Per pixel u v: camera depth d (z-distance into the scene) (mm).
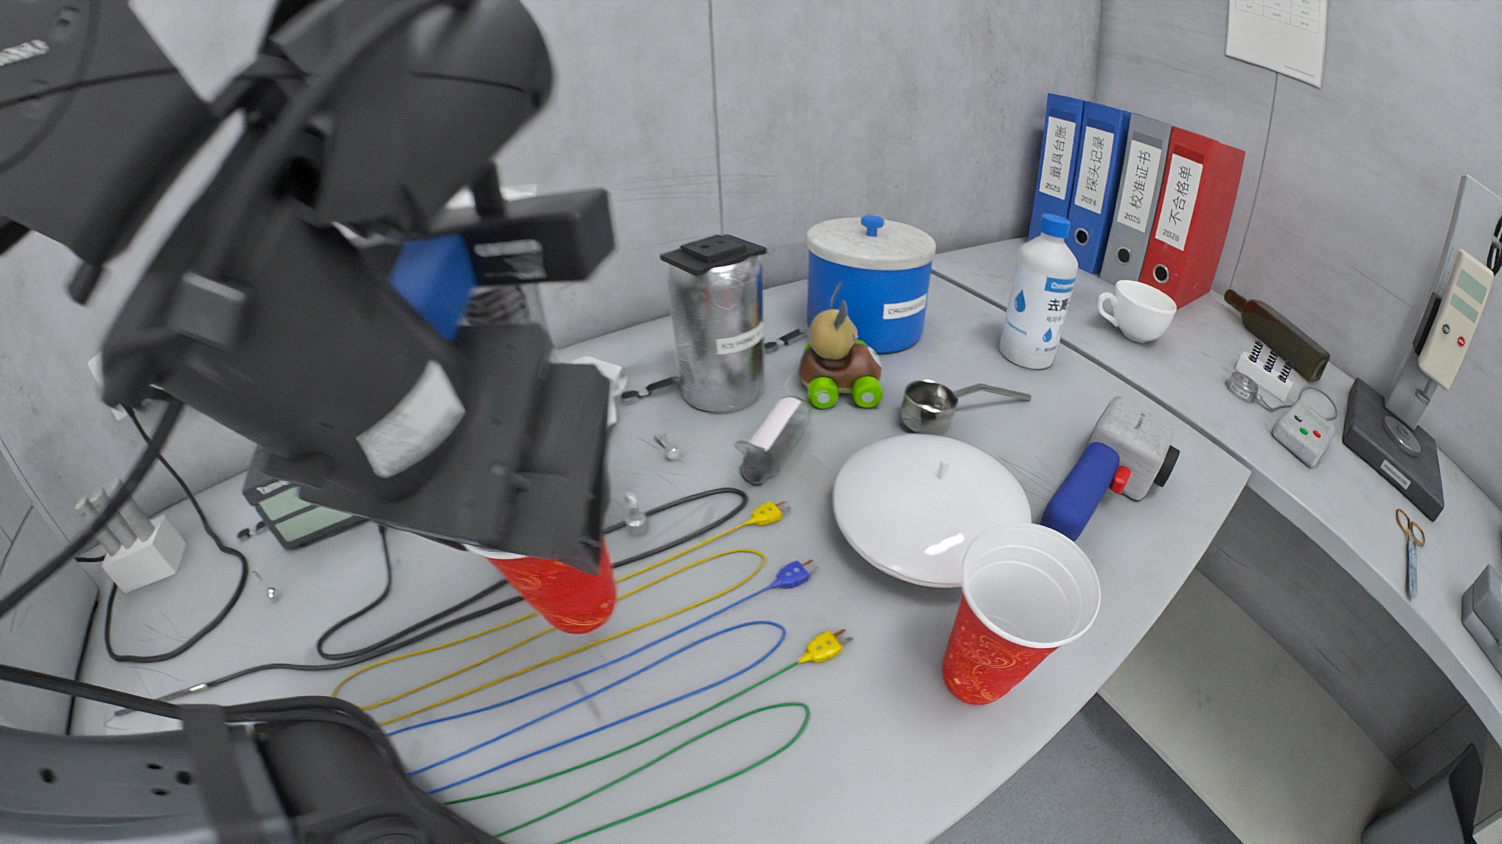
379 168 89
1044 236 521
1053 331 559
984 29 694
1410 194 350
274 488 352
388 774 155
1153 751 830
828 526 423
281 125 61
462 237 166
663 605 369
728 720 300
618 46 494
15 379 198
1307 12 374
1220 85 635
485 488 147
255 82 64
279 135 62
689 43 529
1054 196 859
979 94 769
